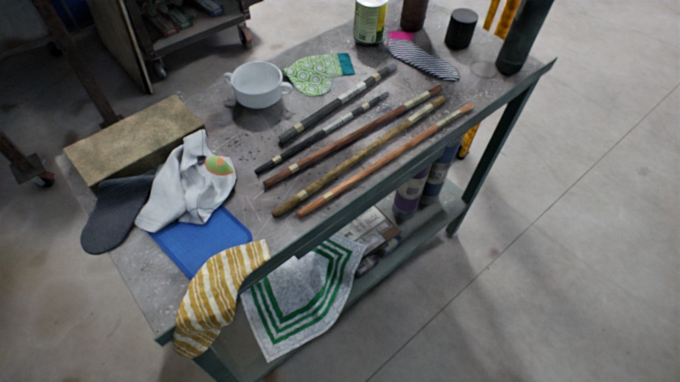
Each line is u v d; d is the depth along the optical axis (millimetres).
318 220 700
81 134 1876
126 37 1805
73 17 2286
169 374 1288
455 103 879
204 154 731
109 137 750
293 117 844
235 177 743
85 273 1479
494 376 1304
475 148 1876
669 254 1575
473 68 951
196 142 736
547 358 1340
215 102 866
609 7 2610
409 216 1352
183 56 2226
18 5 1242
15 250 1527
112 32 1970
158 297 614
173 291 620
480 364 1325
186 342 600
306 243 674
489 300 1452
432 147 773
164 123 774
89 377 1278
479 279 1498
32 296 1425
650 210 1694
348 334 1372
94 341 1341
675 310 1445
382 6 922
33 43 1328
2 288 1440
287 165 769
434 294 1461
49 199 1663
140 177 700
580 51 2328
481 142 1899
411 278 1495
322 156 775
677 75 2219
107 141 745
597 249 1581
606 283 1499
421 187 1225
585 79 2183
